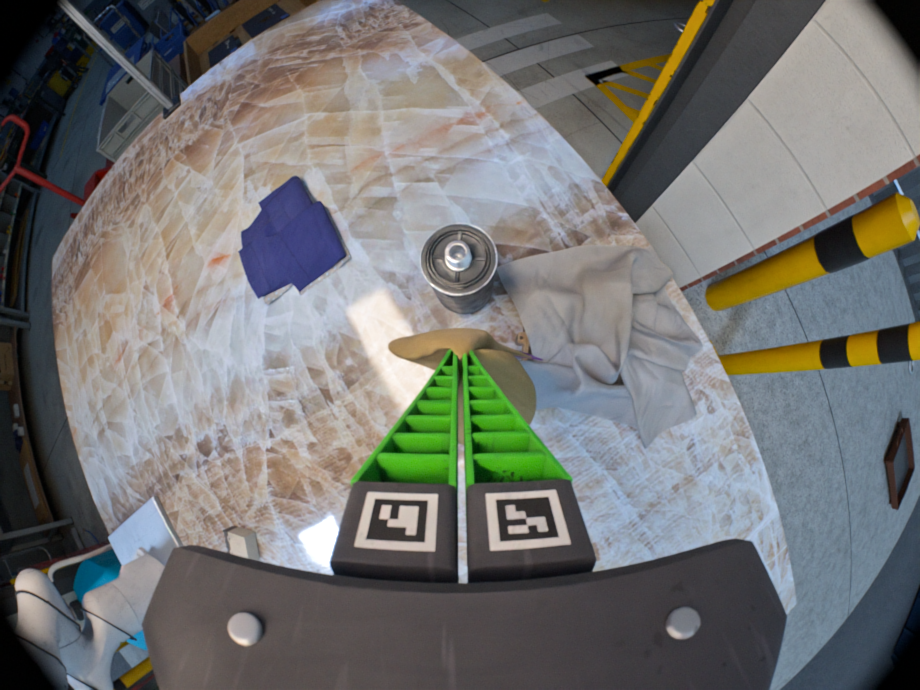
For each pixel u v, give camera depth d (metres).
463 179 0.503
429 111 0.519
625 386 0.428
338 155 0.517
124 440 0.488
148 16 1.557
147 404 0.492
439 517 0.067
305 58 0.551
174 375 0.494
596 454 0.459
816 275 0.643
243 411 0.483
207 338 0.497
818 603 0.995
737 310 1.209
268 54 0.563
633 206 0.881
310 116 0.530
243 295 0.501
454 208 0.499
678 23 0.372
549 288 0.455
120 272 0.524
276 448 0.476
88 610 0.210
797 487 1.113
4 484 0.770
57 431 1.295
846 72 0.143
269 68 0.555
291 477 0.471
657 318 0.442
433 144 0.511
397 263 0.494
